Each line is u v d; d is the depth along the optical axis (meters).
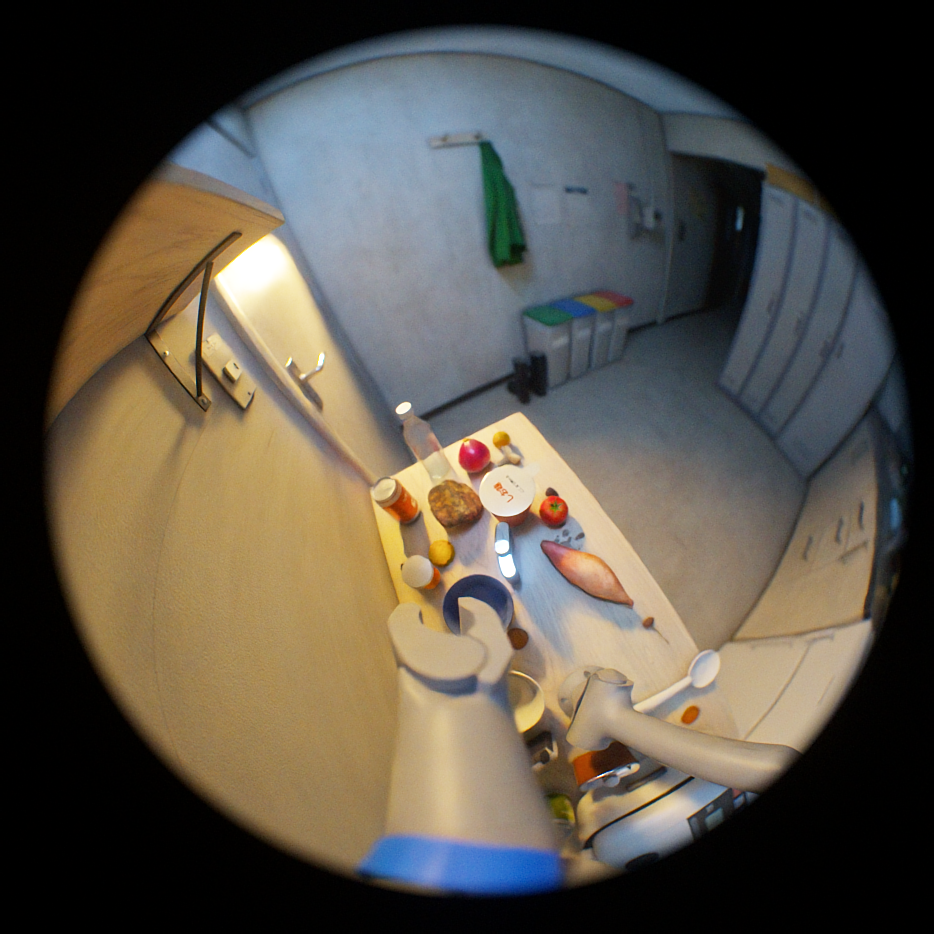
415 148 0.497
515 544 0.469
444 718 0.070
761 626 0.396
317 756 0.075
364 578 0.380
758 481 0.923
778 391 0.824
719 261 1.525
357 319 1.105
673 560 0.908
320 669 0.169
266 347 0.325
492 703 0.083
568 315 1.314
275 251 0.438
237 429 0.221
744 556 0.754
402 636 0.128
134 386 0.060
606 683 0.200
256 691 0.084
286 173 0.333
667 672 0.247
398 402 1.616
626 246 1.276
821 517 0.376
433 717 0.071
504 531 0.391
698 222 1.090
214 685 0.053
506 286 1.310
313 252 0.732
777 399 0.855
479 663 0.103
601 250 1.271
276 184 0.352
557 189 0.852
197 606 0.083
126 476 0.050
